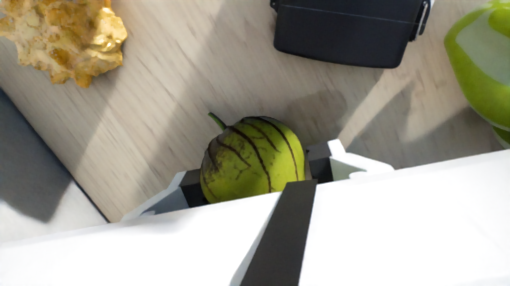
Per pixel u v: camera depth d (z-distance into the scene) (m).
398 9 0.102
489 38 0.092
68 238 0.093
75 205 0.183
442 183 0.071
